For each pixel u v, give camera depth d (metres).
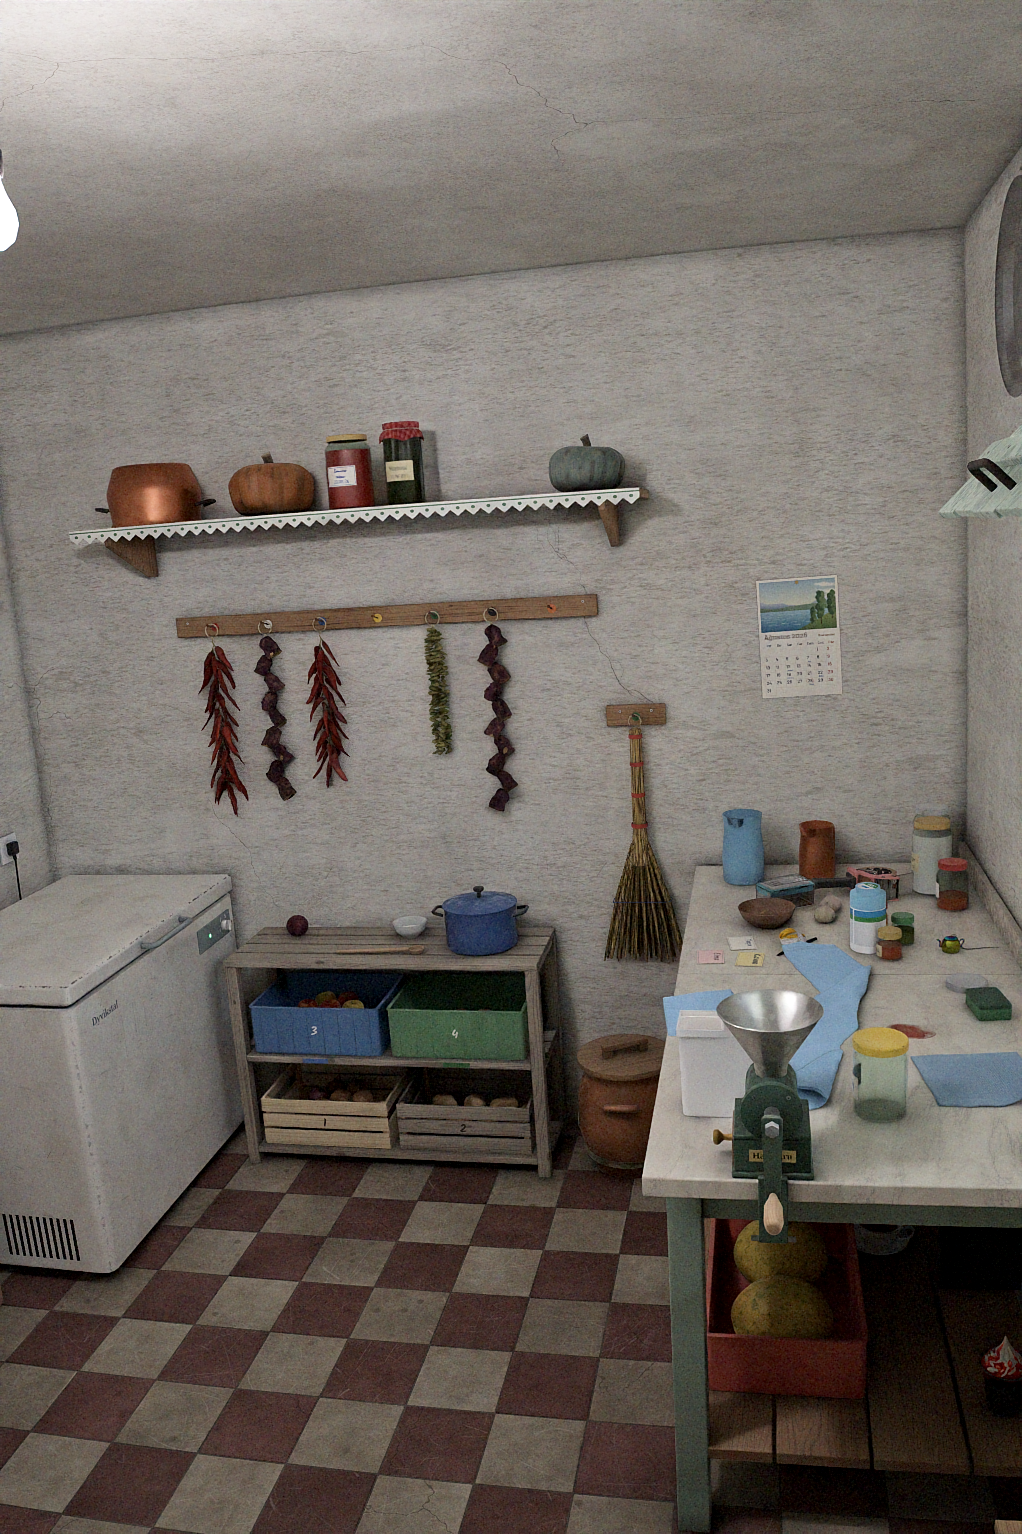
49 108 1.787
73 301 3.165
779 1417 2.145
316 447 3.420
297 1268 3.031
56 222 2.408
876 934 2.645
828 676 3.276
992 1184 1.711
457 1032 3.369
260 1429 2.460
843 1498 2.177
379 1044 3.433
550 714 3.451
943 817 3.048
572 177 2.376
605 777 3.458
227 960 3.454
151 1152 3.179
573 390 3.250
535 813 3.522
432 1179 3.427
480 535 3.382
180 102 1.814
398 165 2.222
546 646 3.412
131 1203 3.066
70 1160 2.914
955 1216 1.924
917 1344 2.309
